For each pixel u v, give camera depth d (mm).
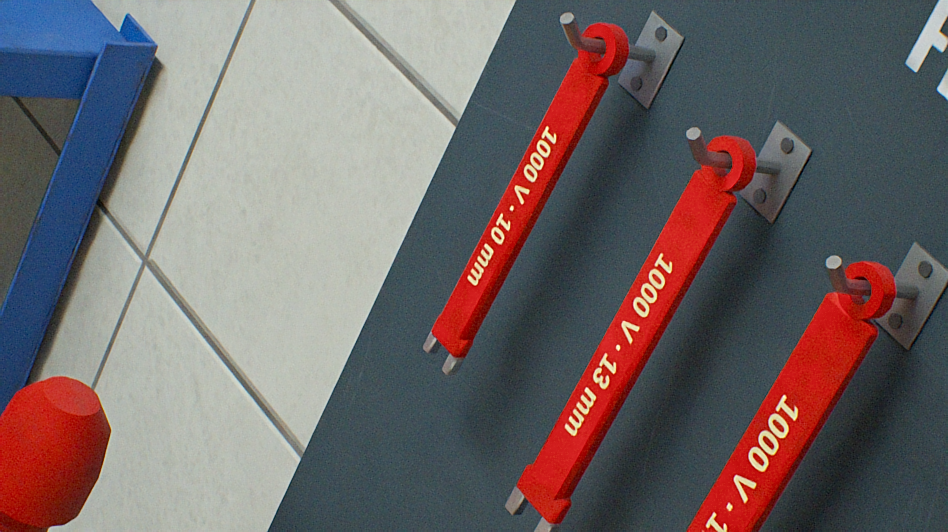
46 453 1101
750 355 1006
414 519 1161
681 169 1035
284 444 1257
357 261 1214
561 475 1029
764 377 1001
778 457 945
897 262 950
